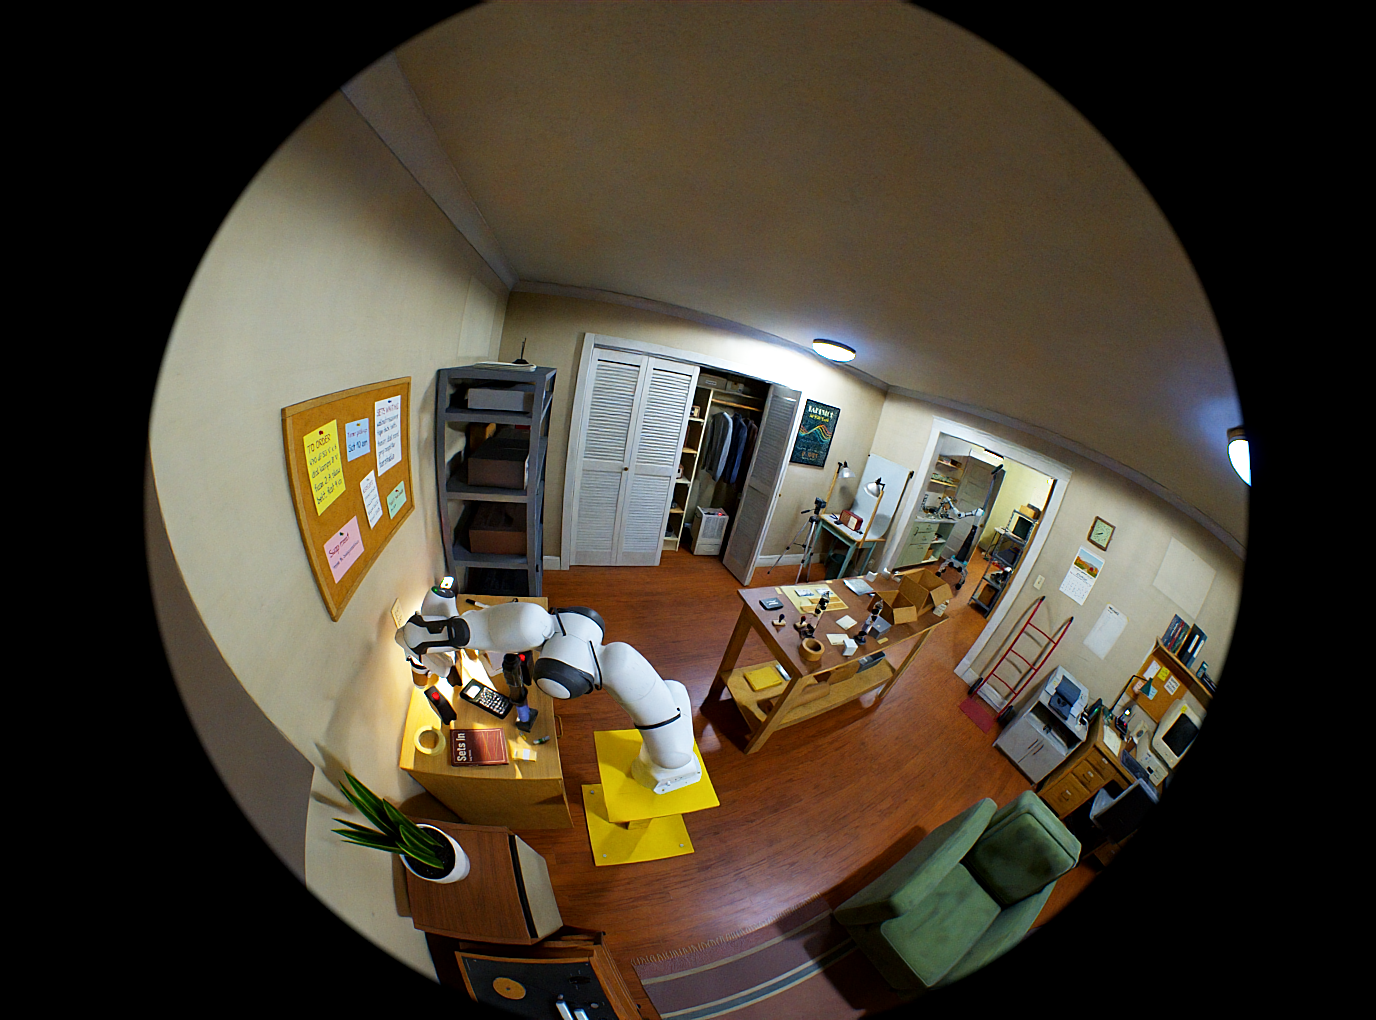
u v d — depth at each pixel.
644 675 0.605
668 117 0.345
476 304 1.270
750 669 2.001
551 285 1.942
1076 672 1.246
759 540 3.172
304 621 0.312
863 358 2.478
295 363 0.257
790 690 1.352
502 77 0.152
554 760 0.737
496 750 0.687
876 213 0.536
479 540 1.404
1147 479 0.846
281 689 0.188
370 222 0.296
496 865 0.351
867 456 3.775
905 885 0.455
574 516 2.853
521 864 0.393
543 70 0.165
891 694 2.145
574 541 2.949
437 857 0.256
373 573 0.642
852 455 3.672
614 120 0.352
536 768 0.691
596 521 2.963
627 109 0.317
